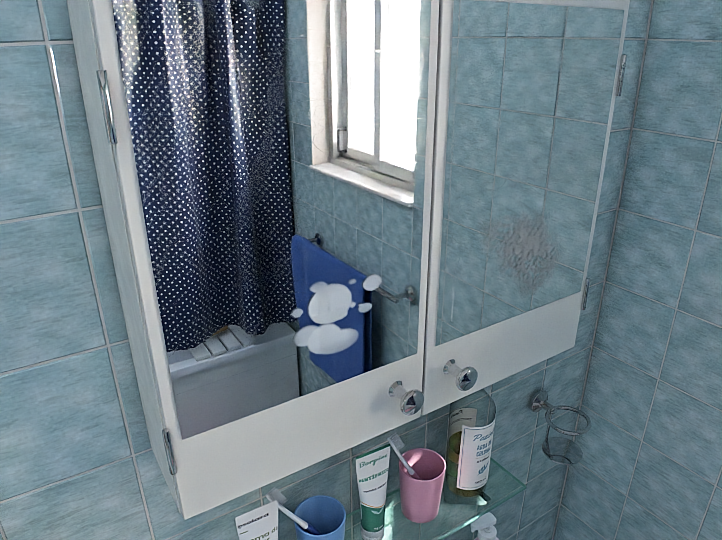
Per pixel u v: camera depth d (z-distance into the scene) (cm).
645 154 94.6
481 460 85.3
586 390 117.0
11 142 46.3
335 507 77.0
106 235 53.3
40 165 48.1
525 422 108.7
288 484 78.3
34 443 56.0
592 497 121.8
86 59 41.1
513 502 117.5
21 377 53.1
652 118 92.0
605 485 117.9
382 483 78.3
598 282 106.6
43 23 44.8
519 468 113.8
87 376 56.8
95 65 38.0
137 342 51.1
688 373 96.4
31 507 58.0
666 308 97.5
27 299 51.1
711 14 80.4
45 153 48.0
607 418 113.8
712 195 86.4
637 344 104.1
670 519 105.5
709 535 98.9
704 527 99.5
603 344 110.8
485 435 83.5
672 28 85.8
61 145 48.5
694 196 88.9
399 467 82.5
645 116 93.0
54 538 60.7
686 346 95.7
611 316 107.8
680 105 87.6
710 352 92.2
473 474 86.1
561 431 98.1
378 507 78.4
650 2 87.3
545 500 125.9
